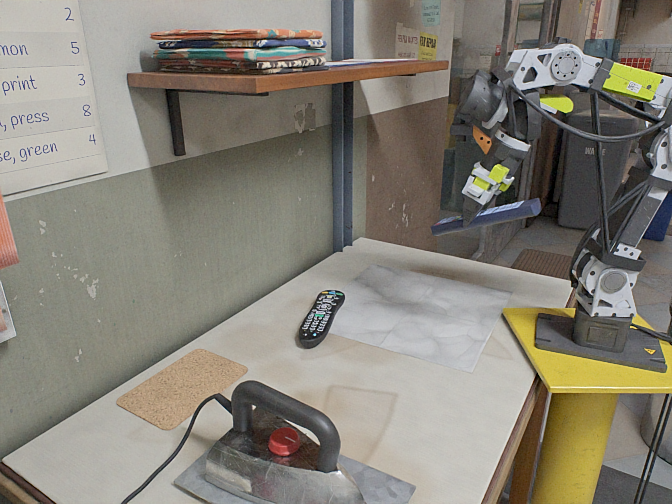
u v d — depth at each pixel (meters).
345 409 0.809
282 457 0.623
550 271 3.179
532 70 0.791
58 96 0.695
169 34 0.741
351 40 1.250
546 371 0.867
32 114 0.671
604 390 0.828
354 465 0.686
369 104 1.442
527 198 3.847
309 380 0.879
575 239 3.711
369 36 1.368
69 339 0.788
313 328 0.986
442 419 0.786
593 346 0.911
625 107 0.744
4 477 0.712
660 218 3.600
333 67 0.897
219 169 0.989
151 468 0.700
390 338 1.001
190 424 0.709
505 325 1.045
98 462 0.710
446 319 1.068
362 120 1.426
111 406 0.820
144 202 0.855
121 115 0.787
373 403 0.822
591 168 3.662
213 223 1.005
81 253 0.776
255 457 0.624
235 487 0.637
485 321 1.059
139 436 0.757
